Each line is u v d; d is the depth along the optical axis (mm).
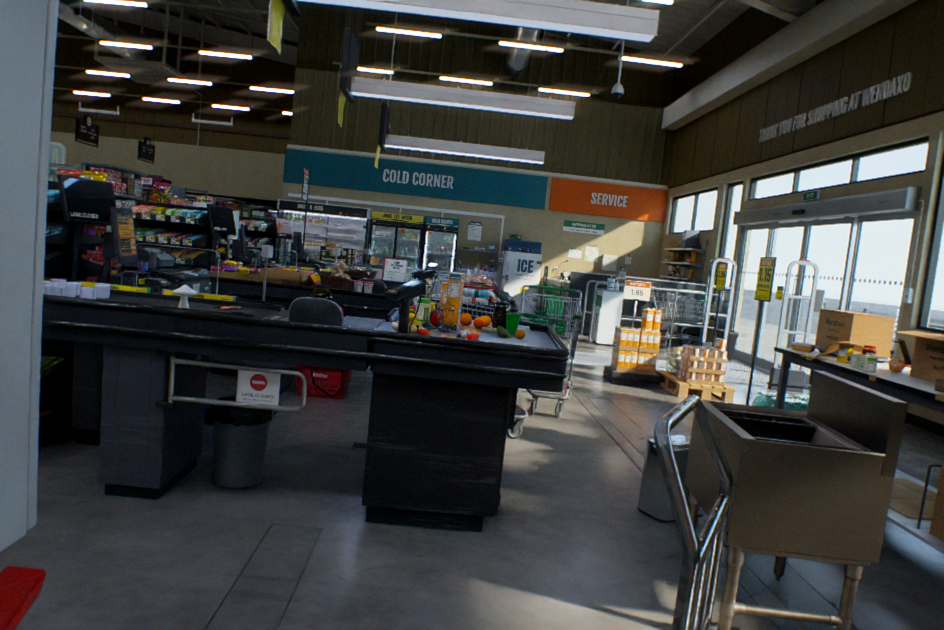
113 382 2800
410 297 2791
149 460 2840
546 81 14406
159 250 3851
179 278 3479
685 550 1190
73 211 3263
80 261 3546
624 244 14770
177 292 2834
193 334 2751
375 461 2836
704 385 6689
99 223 3448
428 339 2731
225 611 2090
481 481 2863
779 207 9265
